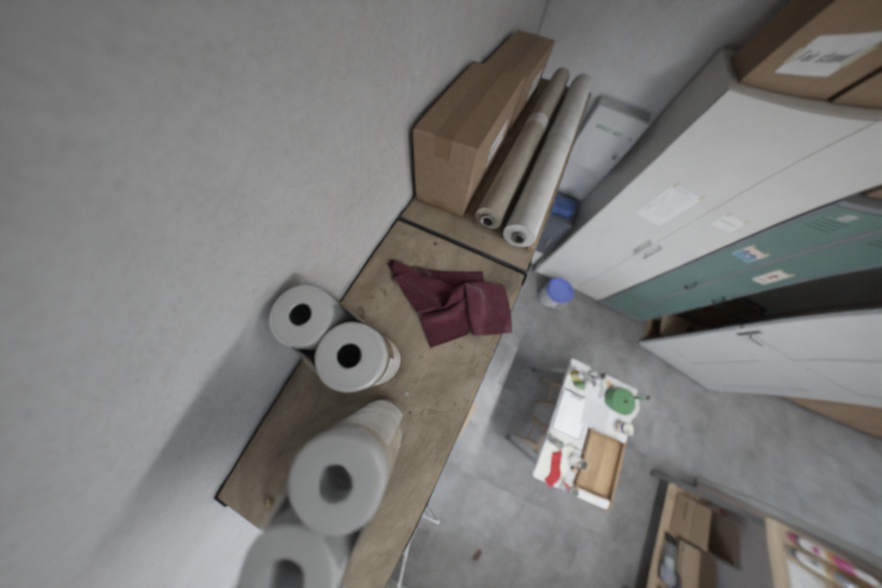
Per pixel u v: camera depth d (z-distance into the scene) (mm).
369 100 357
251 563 189
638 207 1396
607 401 1500
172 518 344
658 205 1314
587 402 1525
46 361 153
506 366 2317
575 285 2490
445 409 513
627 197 1379
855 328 1060
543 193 619
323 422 497
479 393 2225
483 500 1909
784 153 825
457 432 497
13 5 102
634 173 1292
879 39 649
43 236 130
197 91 167
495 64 671
